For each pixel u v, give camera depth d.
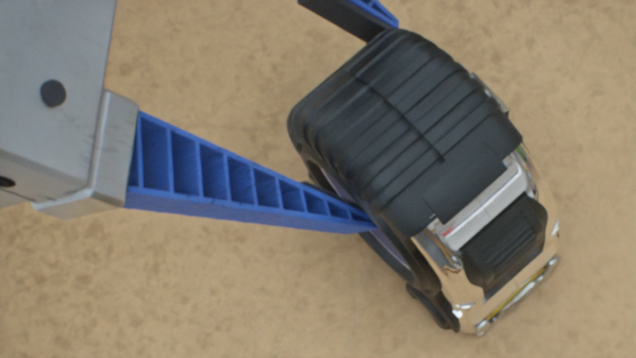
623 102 0.461
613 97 0.461
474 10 0.466
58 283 0.449
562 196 0.455
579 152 0.457
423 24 0.465
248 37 0.463
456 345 0.446
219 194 0.353
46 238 0.451
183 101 0.459
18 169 0.293
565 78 0.462
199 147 0.348
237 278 0.449
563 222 0.453
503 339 0.446
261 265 0.450
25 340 0.445
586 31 0.465
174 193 0.336
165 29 0.464
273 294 0.448
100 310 0.447
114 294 0.448
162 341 0.446
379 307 0.448
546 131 0.459
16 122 0.289
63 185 0.301
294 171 0.456
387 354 0.445
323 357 0.445
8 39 0.290
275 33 0.464
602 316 0.448
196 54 0.462
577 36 0.464
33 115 0.293
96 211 0.324
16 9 0.292
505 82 0.461
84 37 0.306
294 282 0.449
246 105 0.459
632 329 0.447
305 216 0.374
